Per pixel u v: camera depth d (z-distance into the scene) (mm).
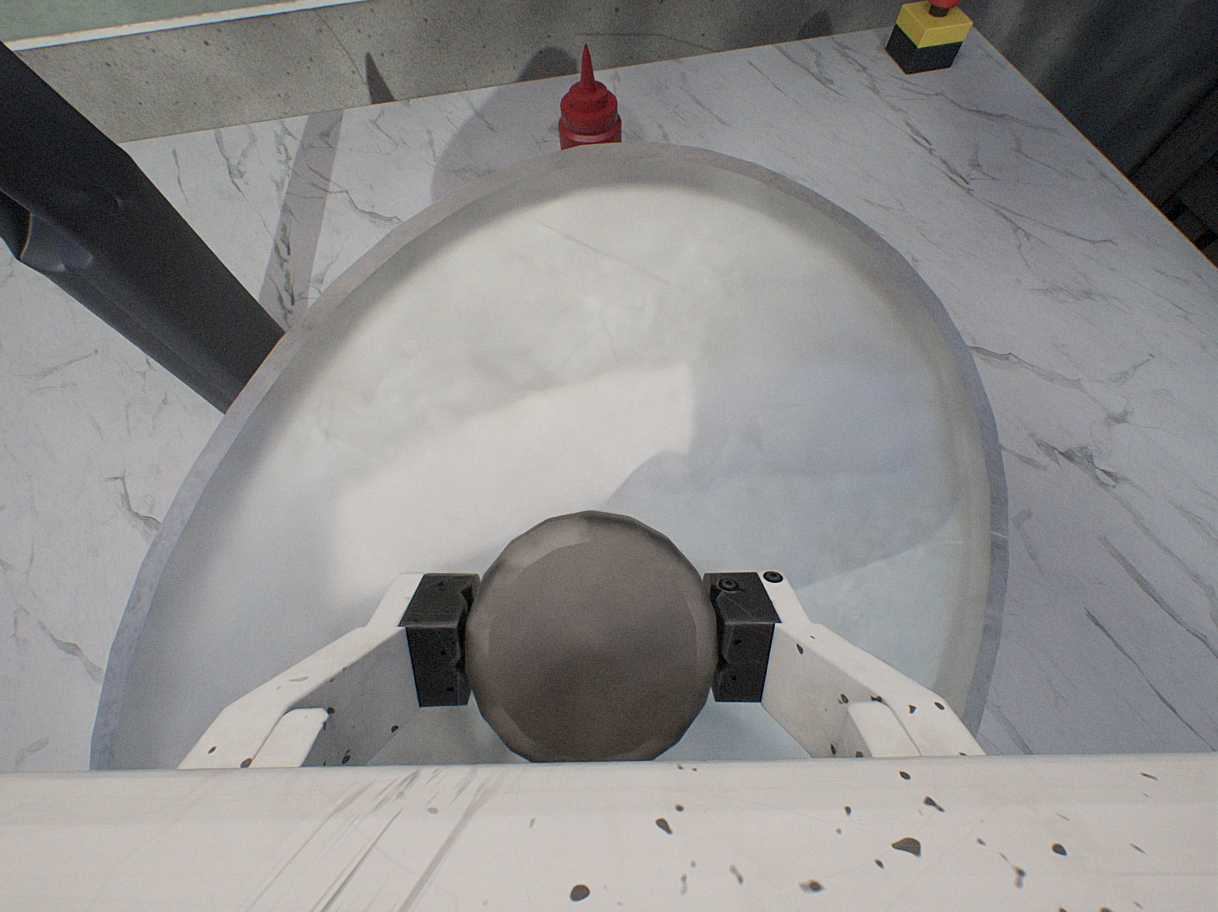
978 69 734
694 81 735
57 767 379
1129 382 503
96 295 355
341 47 874
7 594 436
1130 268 567
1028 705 384
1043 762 54
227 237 617
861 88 720
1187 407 490
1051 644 402
